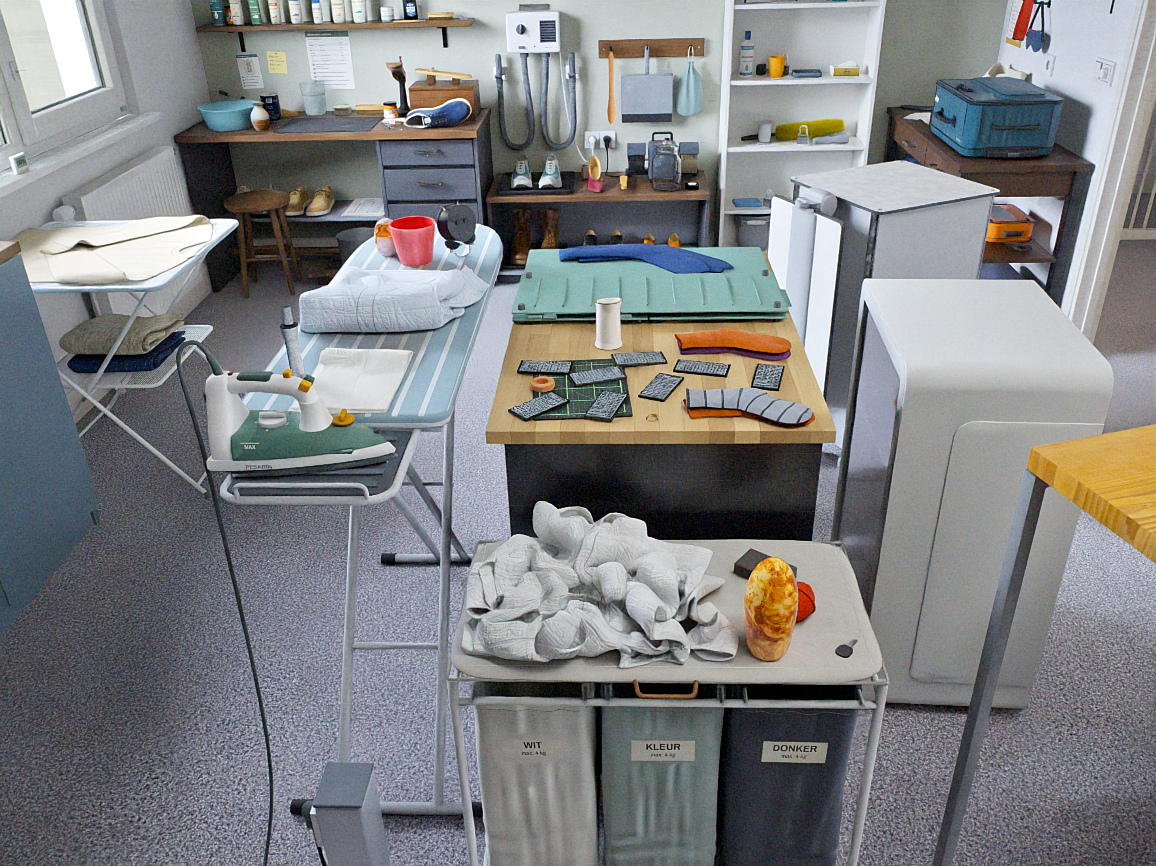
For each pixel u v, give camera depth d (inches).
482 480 124.46
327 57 183.55
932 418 72.72
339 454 60.09
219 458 59.44
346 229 200.02
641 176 188.00
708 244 198.09
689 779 61.58
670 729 59.40
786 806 62.12
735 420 65.71
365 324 75.75
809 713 58.10
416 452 131.18
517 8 178.14
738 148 179.87
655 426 65.26
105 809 80.55
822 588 62.41
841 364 118.39
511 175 190.00
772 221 118.18
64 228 128.11
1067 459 51.18
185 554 111.91
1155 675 91.04
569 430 65.07
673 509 69.03
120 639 99.21
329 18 180.24
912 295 83.62
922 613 81.43
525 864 65.98
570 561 61.41
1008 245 154.89
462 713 89.02
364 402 66.07
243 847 76.97
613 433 64.92
